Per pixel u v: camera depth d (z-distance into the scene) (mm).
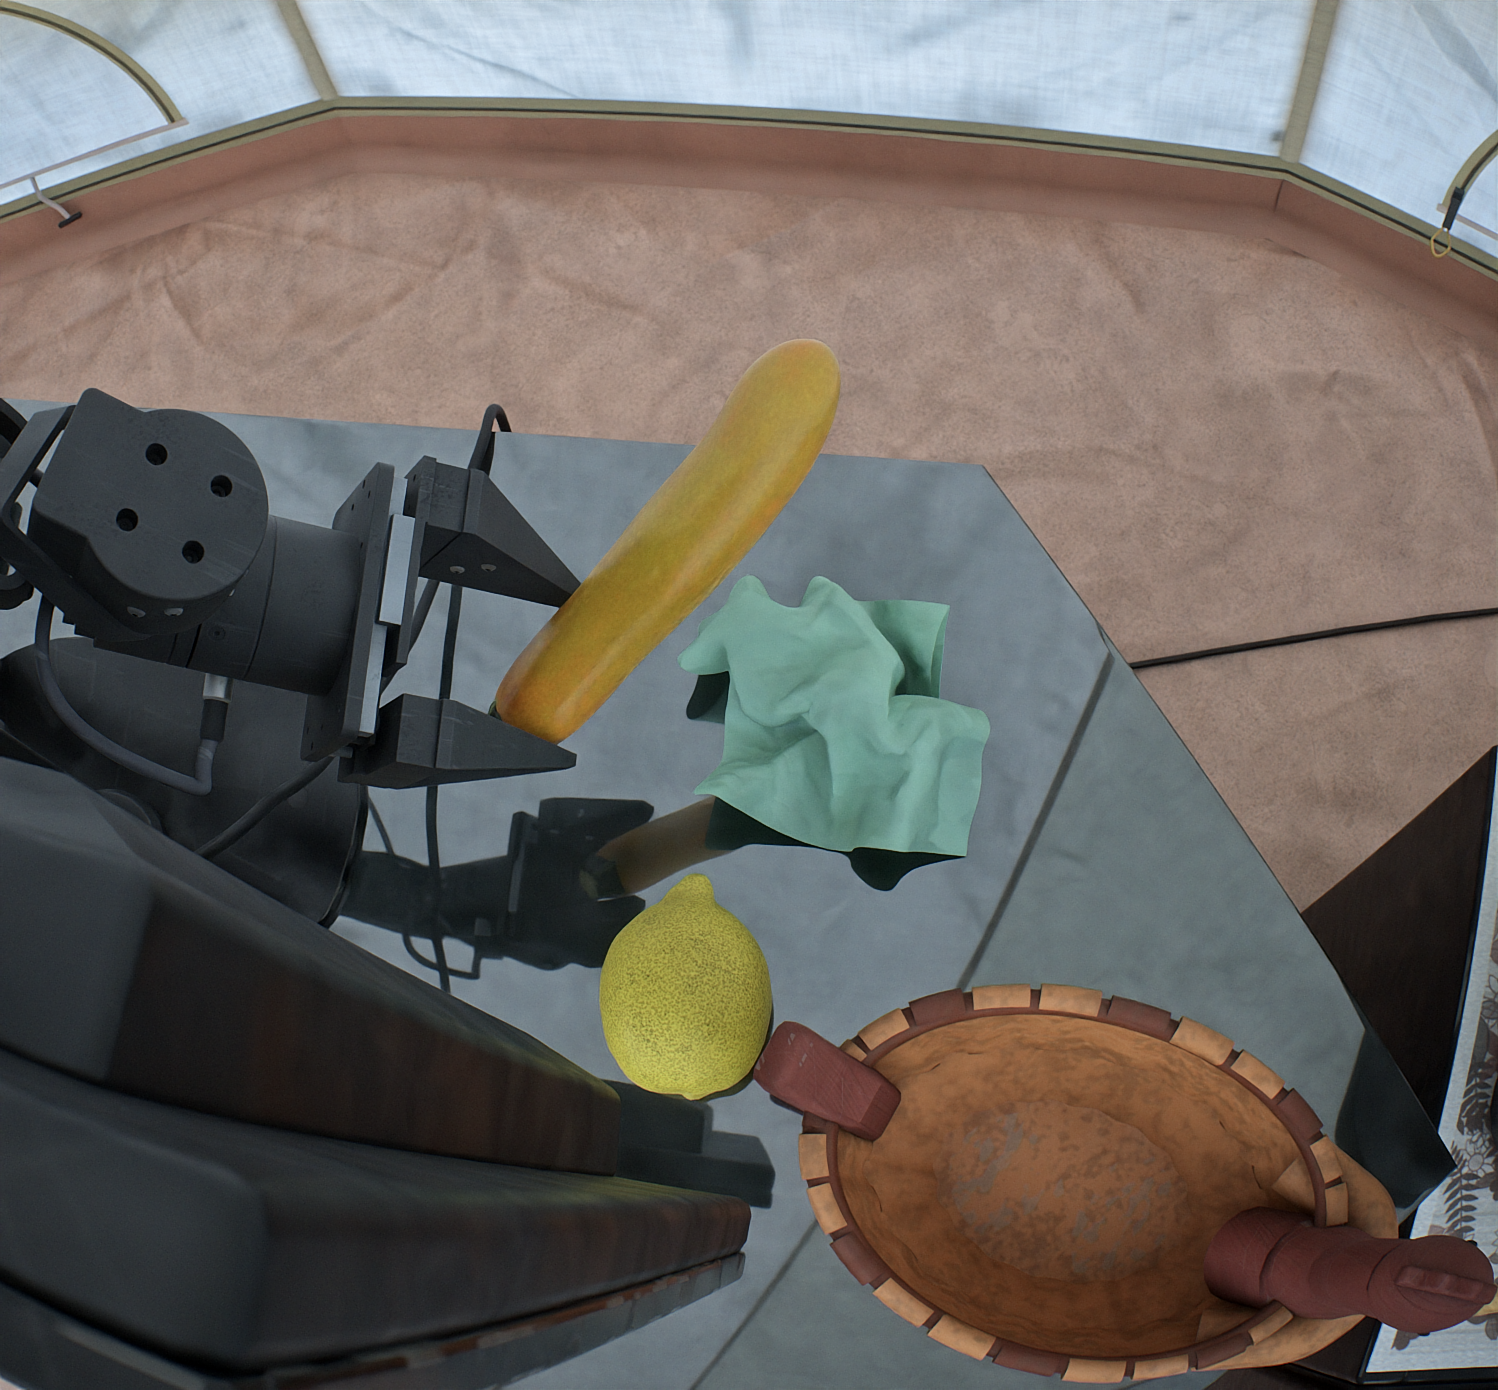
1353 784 1362
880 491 777
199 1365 93
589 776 724
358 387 1758
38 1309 94
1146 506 1544
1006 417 1619
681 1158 625
